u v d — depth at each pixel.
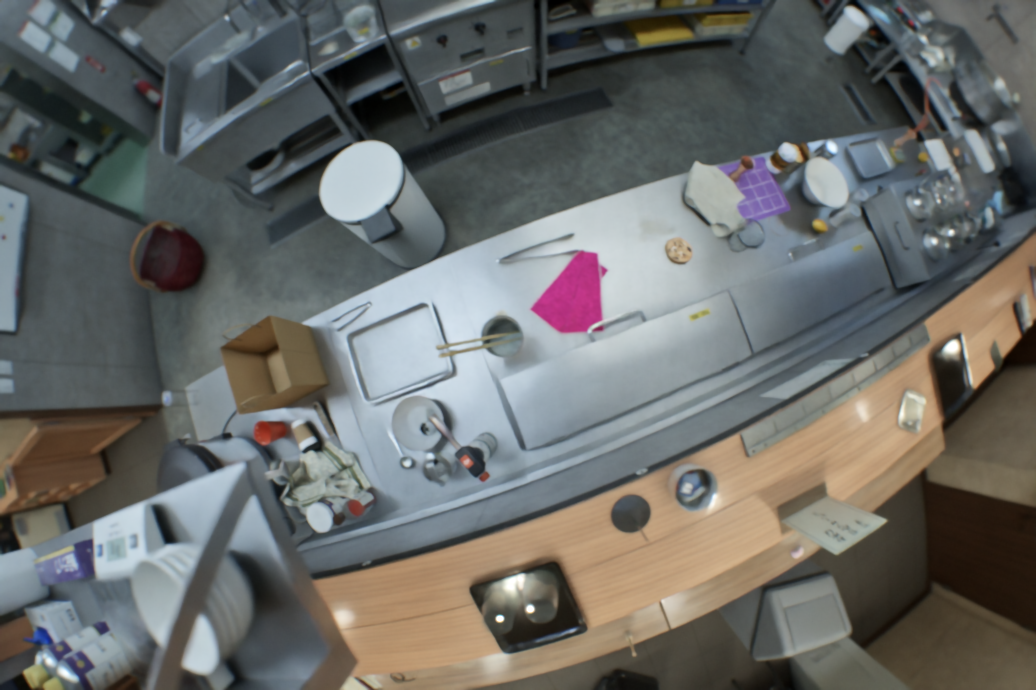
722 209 1.128
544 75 1.873
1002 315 0.688
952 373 0.675
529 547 0.665
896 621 1.713
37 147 1.281
